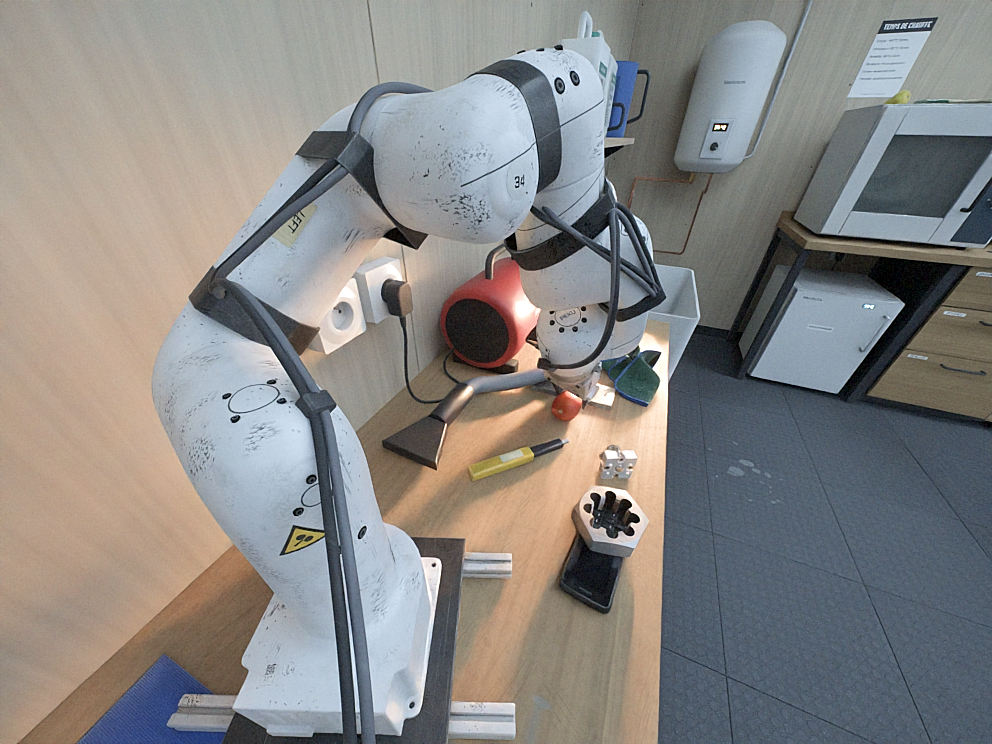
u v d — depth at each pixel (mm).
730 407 2072
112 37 244
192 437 166
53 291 247
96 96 244
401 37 480
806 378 2152
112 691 315
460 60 613
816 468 1696
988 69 1664
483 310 638
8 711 279
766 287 2390
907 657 1079
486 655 341
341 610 140
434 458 510
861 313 1874
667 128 2240
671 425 1934
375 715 236
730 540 1385
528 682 325
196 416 170
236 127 326
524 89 186
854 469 1695
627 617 370
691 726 945
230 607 372
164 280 304
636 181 2457
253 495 157
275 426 161
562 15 996
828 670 1049
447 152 173
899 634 1129
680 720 954
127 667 329
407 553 317
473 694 317
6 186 219
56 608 291
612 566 397
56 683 303
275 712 235
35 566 273
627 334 368
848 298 1862
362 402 593
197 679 322
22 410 248
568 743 292
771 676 1036
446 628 333
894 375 1955
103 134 251
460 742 292
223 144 320
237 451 155
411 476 517
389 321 607
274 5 330
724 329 2744
